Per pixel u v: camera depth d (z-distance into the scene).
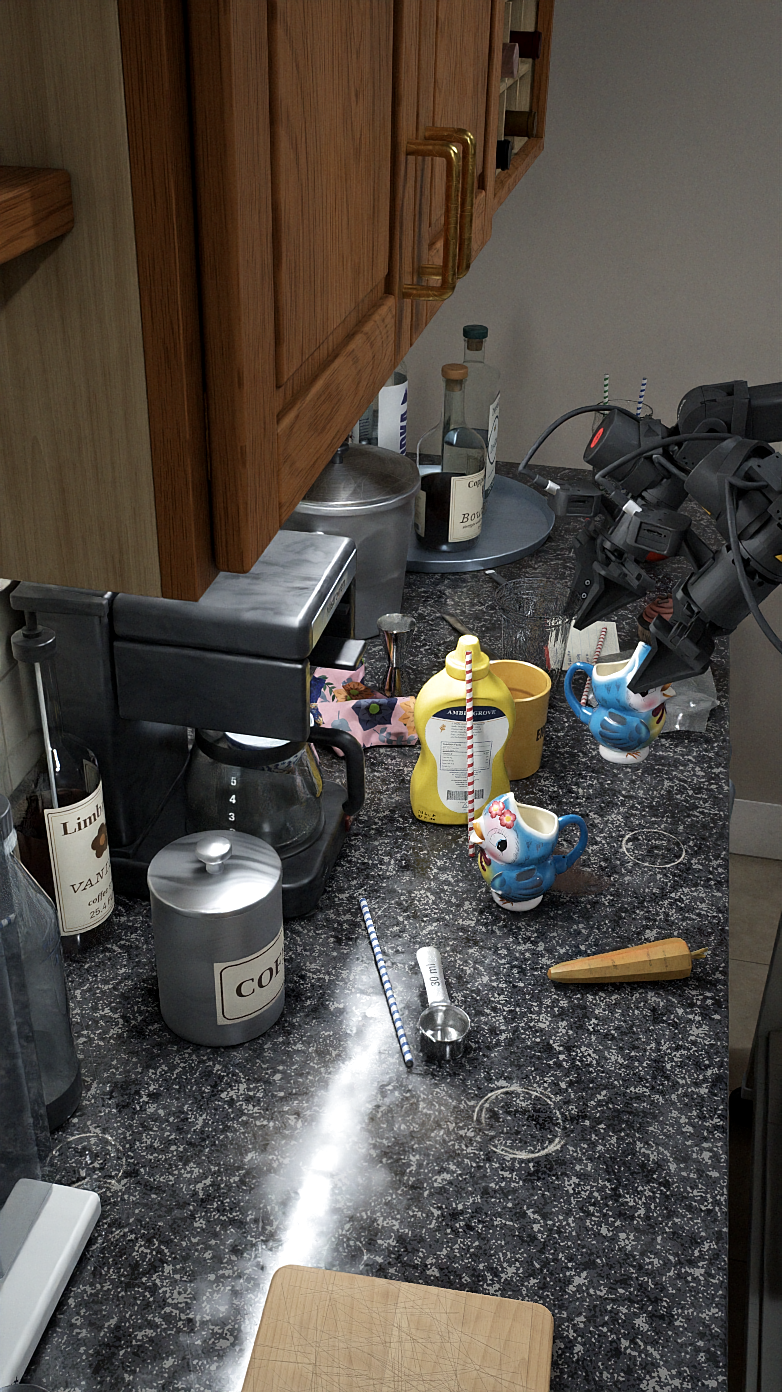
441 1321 0.831
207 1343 0.833
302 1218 0.912
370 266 0.853
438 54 0.979
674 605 1.222
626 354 2.332
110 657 1.080
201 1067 1.028
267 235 0.630
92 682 1.091
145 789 1.187
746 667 2.581
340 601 1.173
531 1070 1.032
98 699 1.098
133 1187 0.931
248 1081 1.017
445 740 1.251
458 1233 0.905
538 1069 1.033
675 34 2.071
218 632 1.034
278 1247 0.893
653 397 2.359
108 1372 0.815
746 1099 2.128
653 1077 1.028
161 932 1.007
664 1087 1.020
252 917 0.990
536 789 1.357
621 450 1.376
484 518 1.940
